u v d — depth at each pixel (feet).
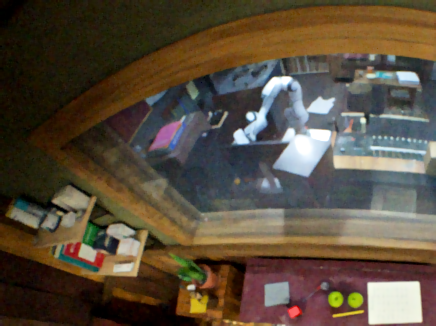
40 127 0.676
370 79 8.238
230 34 0.701
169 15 0.494
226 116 7.276
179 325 6.841
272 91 4.044
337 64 8.929
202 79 5.299
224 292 4.474
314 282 3.972
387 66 8.926
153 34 0.555
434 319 3.814
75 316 2.845
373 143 5.438
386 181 4.926
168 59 0.725
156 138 3.874
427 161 4.275
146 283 5.268
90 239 2.549
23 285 1.642
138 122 3.634
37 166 1.024
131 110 3.258
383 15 0.671
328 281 3.975
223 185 5.127
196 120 4.233
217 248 3.869
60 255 1.992
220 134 4.454
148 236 3.375
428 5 0.599
